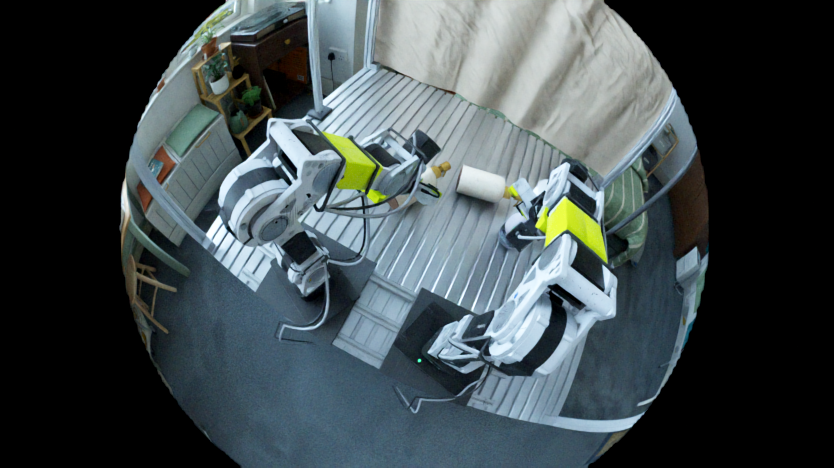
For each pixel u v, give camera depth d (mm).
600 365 1269
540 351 202
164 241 1160
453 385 489
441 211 697
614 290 197
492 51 707
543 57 641
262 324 1134
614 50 455
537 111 819
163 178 859
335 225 637
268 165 249
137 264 786
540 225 373
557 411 504
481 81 825
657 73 366
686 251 1607
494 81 805
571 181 353
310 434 933
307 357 1113
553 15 497
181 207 1098
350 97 836
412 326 533
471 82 851
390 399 1090
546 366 203
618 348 1330
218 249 567
